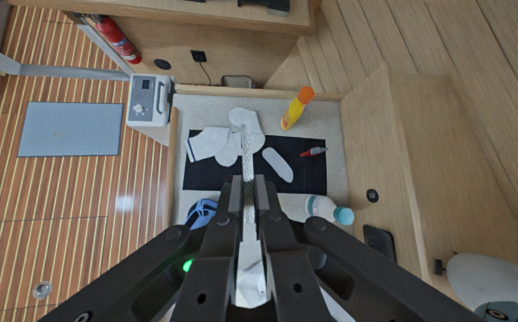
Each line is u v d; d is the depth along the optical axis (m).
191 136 0.454
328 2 0.705
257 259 0.428
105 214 1.062
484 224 0.370
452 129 0.403
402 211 0.333
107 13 0.535
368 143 0.421
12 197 1.008
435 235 0.348
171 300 0.060
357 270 0.052
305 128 0.512
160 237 0.061
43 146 1.071
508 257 0.364
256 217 0.080
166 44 0.931
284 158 0.481
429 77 0.421
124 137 1.157
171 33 0.865
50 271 0.974
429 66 0.459
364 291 0.052
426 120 0.396
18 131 1.072
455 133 0.402
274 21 0.612
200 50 0.979
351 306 0.058
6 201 1.000
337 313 0.173
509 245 0.370
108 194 1.084
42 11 1.224
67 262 0.992
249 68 1.143
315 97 0.518
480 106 0.394
